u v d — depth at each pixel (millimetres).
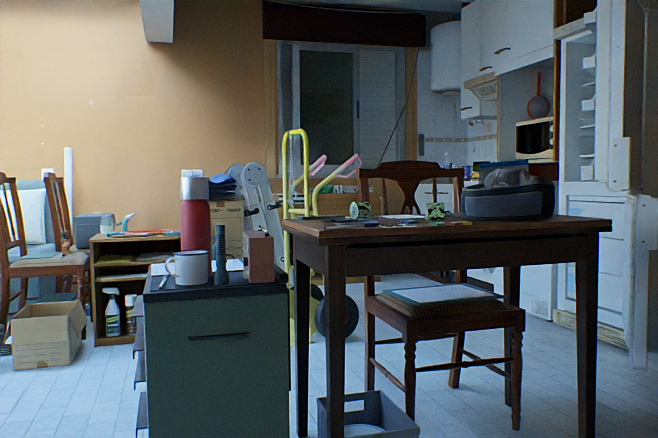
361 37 4856
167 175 4572
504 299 2090
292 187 3206
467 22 4583
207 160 4653
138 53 4452
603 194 2878
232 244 3278
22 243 3314
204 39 4585
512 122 3833
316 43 4842
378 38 4900
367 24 4864
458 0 4833
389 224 1574
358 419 1891
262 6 4691
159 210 4572
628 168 2134
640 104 2534
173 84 4540
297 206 4428
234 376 1375
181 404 1344
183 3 4522
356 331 3181
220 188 3246
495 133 4853
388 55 5202
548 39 3253
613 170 2165
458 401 2169
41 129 4293
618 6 2123
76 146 4369
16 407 2169
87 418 2059
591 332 1688
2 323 2959
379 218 1814
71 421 2035
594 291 1682
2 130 4220
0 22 4171
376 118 5209
